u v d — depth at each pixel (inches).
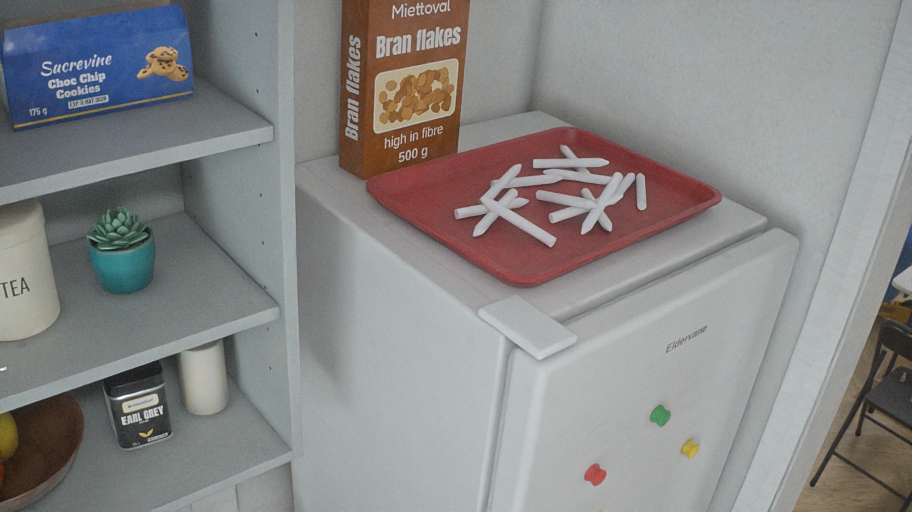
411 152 48.52
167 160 31.44
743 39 46.16
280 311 38.83
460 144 52.69
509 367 35.65
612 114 55.97
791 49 43.88
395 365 42.67
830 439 132.84
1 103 34.67
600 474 39.79
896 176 40.73
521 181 47.03
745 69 46.67
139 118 33.80
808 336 47.62
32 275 33.69
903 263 161.00
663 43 50.83
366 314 43.62
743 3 45.42
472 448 39.00
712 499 58.11
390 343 42.43
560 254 40.79
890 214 41.90
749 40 45.86
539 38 59.35
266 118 34.38
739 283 41.98
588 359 35.06
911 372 121.57
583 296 37.84
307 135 50.43
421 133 48.41
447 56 47.12
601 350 35.45
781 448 51.39
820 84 43.09
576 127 53.80
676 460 47.71
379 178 44.52
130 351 34.58
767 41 44.94
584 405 36.76
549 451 36.63
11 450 39.13
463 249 38.44
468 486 40.30
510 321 34.79
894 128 39.88
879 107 40.21
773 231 45.77
